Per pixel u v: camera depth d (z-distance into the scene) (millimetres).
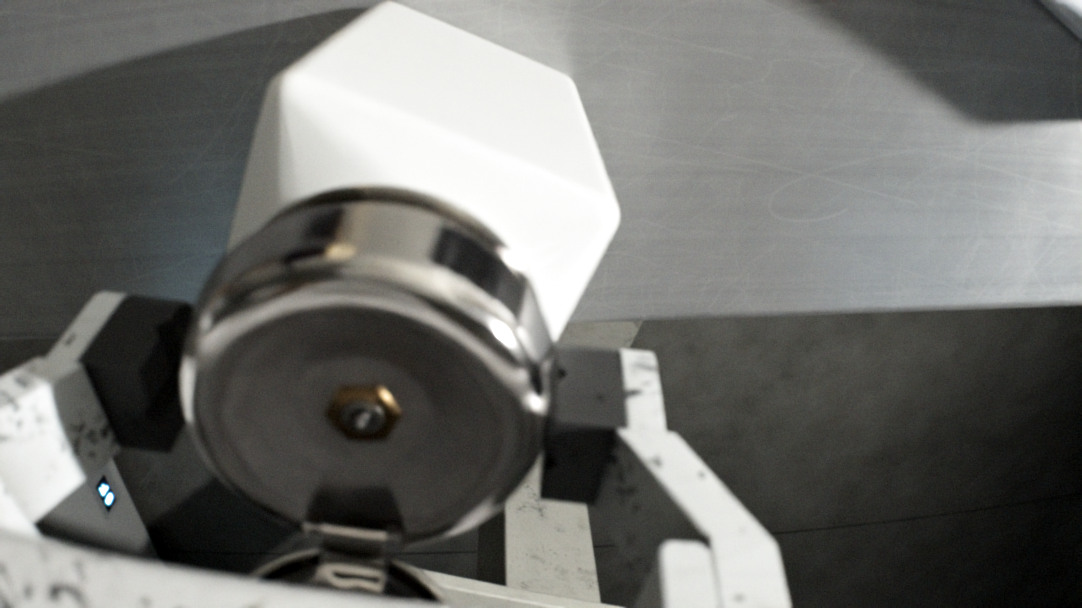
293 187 88
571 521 731
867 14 169
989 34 172
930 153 190
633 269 205
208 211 188
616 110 180
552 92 143
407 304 67
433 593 87
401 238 69
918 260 209
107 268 195
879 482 1547
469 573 1619
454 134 92
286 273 65
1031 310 1319
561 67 174
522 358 72
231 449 75
